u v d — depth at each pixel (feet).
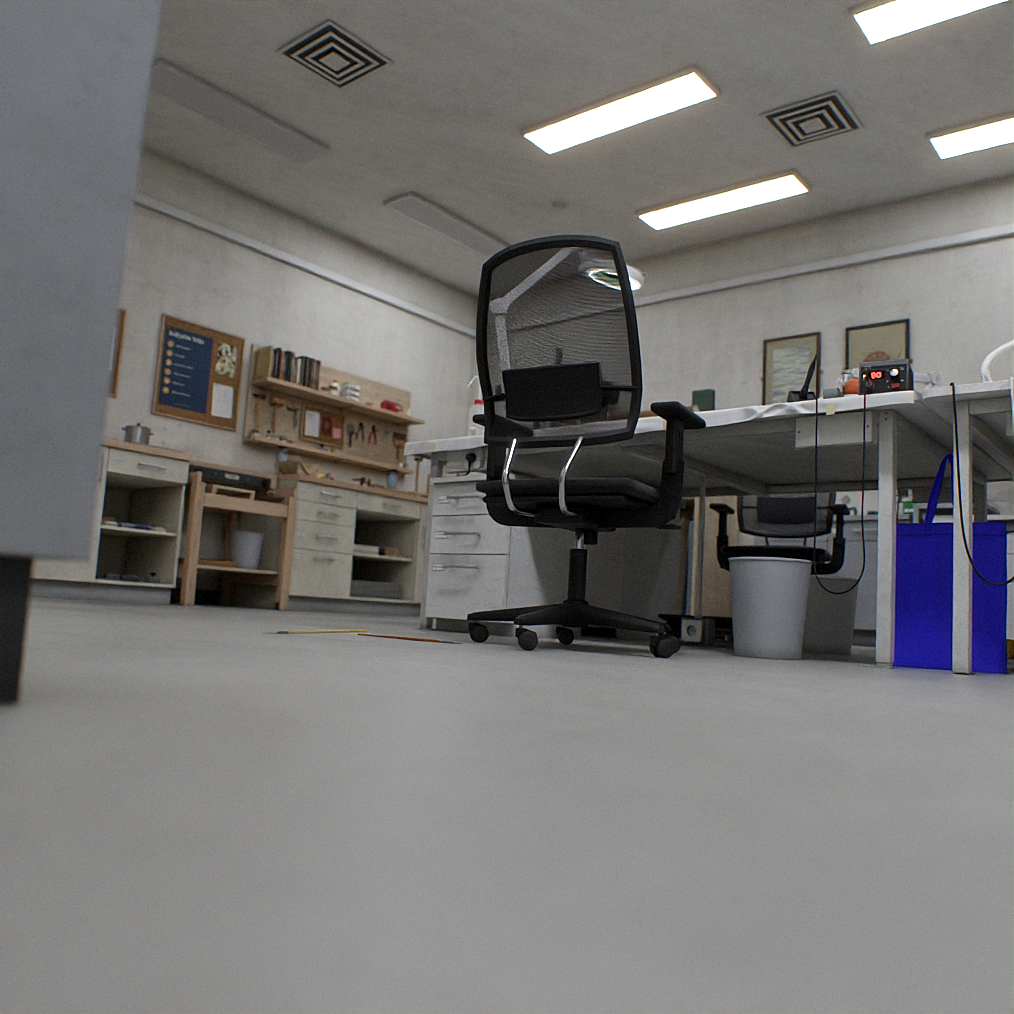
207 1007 0.697
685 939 0.920
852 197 19.319
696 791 1.734
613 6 13.657
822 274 20.239
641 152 18.068
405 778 1.694
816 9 13.364
